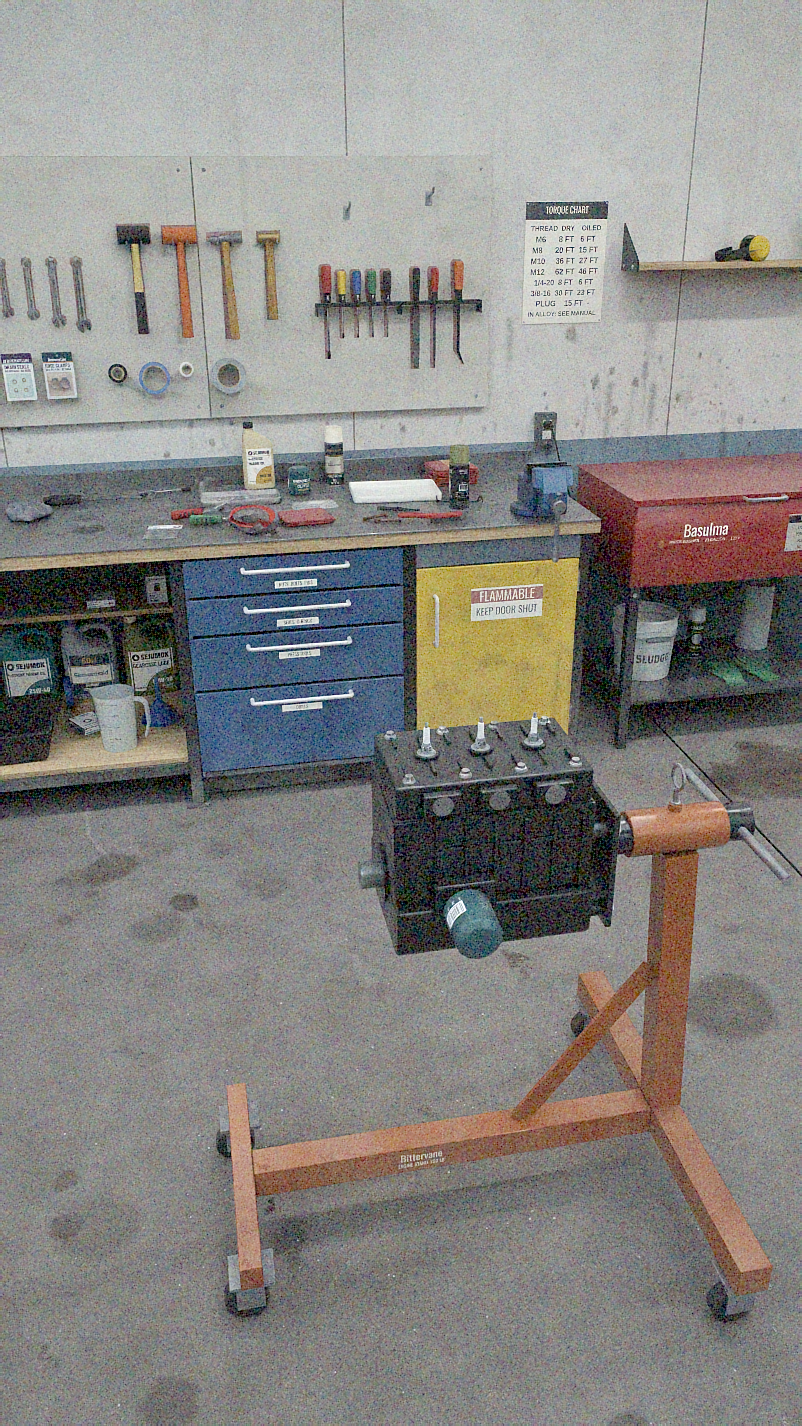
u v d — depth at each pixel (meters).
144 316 3.524
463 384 3.878
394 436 3.934
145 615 3.992
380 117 3.493
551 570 3.451
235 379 3.719
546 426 3.953
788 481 3.737
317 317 3.687
